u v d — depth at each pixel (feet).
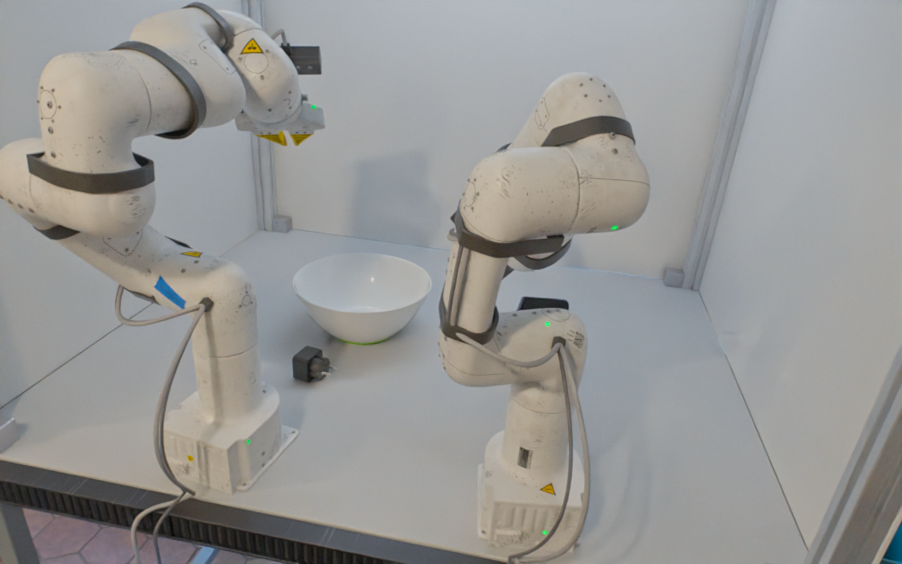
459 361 2.024
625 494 2.703
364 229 5.213
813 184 2.937
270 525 2.417
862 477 1.948
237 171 4.776
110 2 3.241
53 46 2.925
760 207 3.634
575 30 4.280
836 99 2.817
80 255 2.246
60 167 1.726
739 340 3.672
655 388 3.486
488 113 4.624
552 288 4.613
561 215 1.715
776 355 3.089
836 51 2.890
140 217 1.877
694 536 2.514
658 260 4.862
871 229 2.353
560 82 1.900
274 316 3.912
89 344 3.443
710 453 3.001
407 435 2.955
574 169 1.706
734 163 4.295
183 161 4.068
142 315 3.801
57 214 1.821
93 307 3.433
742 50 4.033
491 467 2.440
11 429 2.681
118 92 1.721
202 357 2.444
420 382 3.367
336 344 3.660
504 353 2.073
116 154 1.778
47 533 5.846
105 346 3.458
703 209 4.504
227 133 4.556
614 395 3.392
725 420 3.257
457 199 4.952
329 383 3.295
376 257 4.094
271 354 3.510
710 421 3.239
